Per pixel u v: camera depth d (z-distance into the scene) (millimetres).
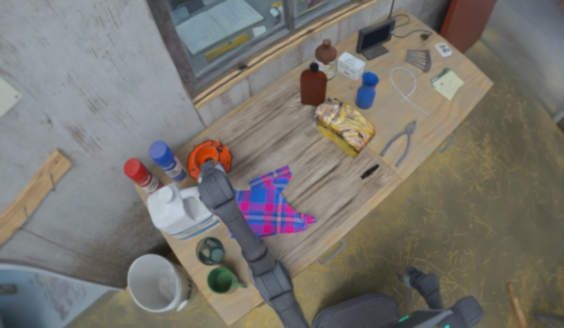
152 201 814
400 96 1191
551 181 1875
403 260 1744
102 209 1040
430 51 1293
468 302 727
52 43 461
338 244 1803
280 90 1213
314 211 1018
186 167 1096
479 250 1728
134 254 1481
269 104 1188
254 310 1660
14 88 445
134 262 1419
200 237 994
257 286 800
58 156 686
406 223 1833
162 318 1632
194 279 938
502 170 1942
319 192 1044
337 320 1393
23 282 1648
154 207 806
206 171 802
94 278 1329
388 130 1131
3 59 394
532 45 2547
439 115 1153
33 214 725
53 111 595
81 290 1669
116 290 1598
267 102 1192
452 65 1261
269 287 800
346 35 1326
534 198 1833
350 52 1288
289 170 1072
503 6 2836
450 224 1814
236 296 916
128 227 1264
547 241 1679
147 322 1614
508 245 1716
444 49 1260
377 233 1819
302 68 1257
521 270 1625
